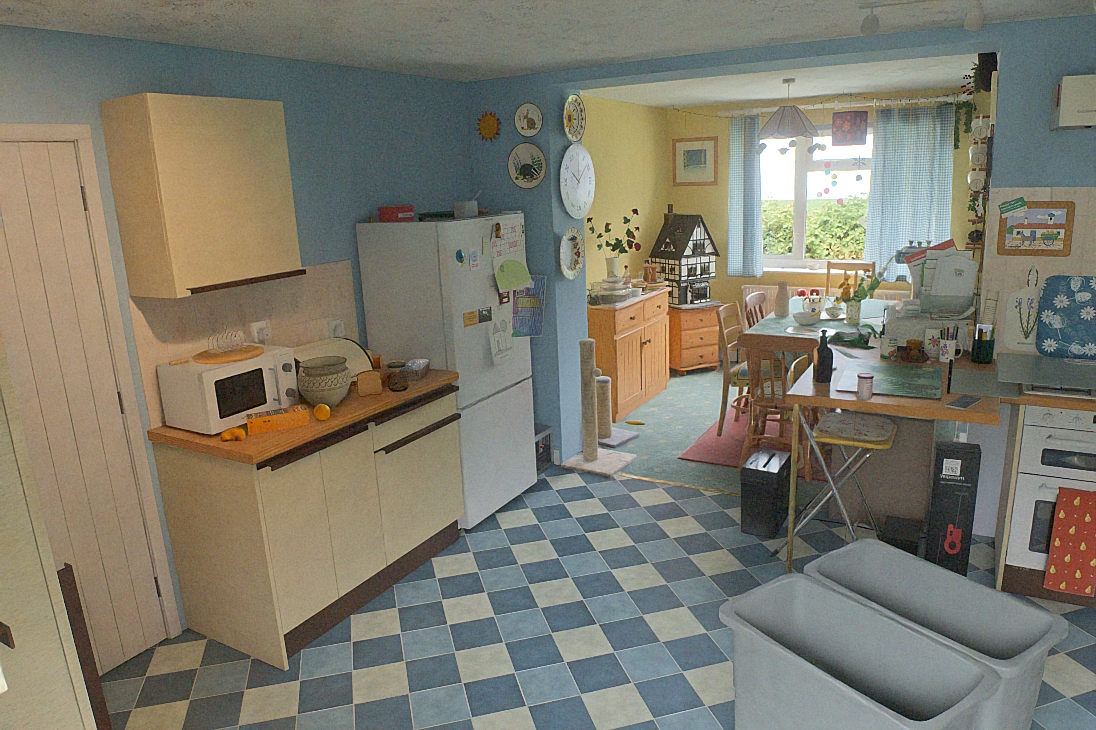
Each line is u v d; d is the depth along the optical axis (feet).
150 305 9.498
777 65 12.467
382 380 11.132
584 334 16.215
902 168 19.938
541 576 11.439
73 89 8.423
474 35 10.146
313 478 9.534
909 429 11.875
